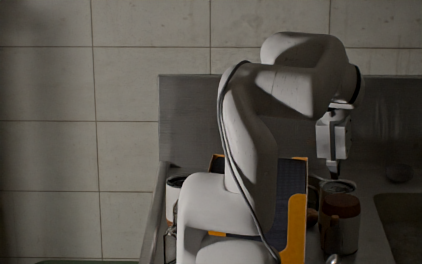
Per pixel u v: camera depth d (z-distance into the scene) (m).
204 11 2.373
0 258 2.624
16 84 2.450
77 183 2.541
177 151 2.478
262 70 1.511
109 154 2.511
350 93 1.764
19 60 2.428
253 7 2.367
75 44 2.410
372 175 2.440
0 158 2.522
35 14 2.385
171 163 2.490
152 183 2.536
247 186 1.491
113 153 2.509
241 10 2.370
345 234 1.989
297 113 1.492
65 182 2.541
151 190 2.543
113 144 2.501
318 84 1.476
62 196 2.555
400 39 2.386
